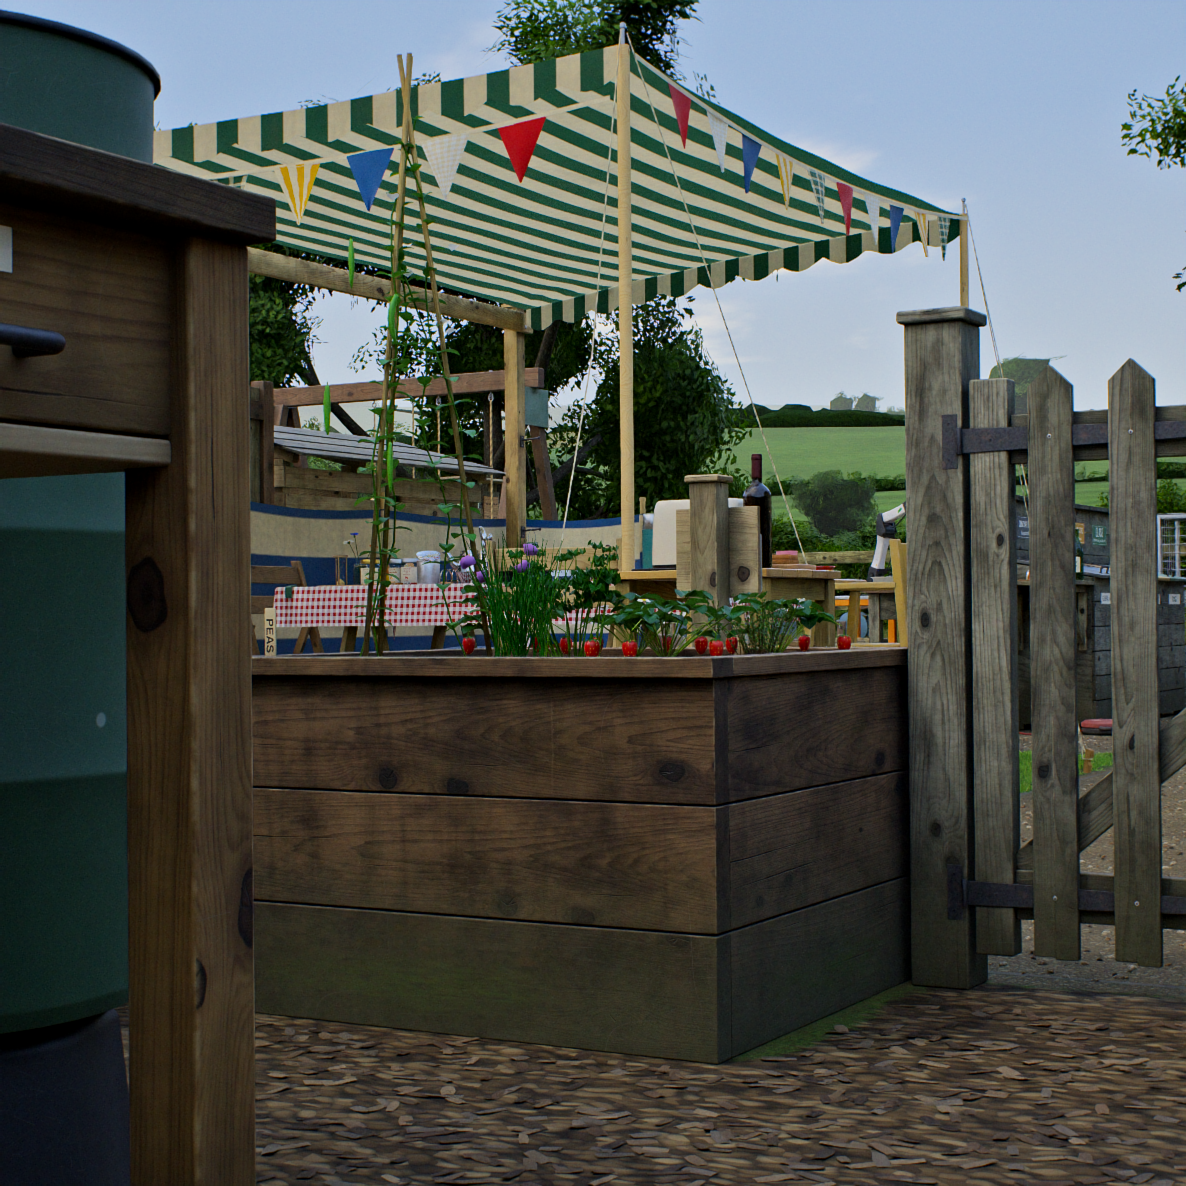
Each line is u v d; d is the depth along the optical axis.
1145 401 3.177
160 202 1.035
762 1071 2.744
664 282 9.387
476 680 2.989
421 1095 2.618
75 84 1.608
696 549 5.044
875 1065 2.772
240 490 1.109
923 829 3.360
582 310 9.745
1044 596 3.255
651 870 2.843
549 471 12.556
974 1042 2.905
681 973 2.818
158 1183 1.084
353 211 7.596
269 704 3.180
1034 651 3.263
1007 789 3.290
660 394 32.078
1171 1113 2.495
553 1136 2.414
